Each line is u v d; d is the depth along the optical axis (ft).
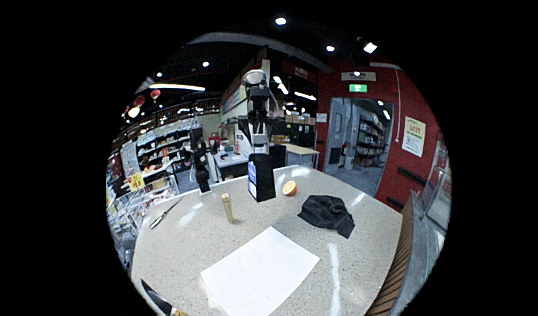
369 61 2.704
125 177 6.271
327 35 1.686
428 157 2.532
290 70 4.540
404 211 2.393
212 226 1.356
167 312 0.278
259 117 0.951
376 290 0.583
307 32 2.173
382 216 1.493
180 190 7.779
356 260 0.946
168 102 6.222
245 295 0.700
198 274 0.778
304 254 1.086
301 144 22.507
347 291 0.678
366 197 2.007
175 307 0.376
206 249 1.051
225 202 1.272
